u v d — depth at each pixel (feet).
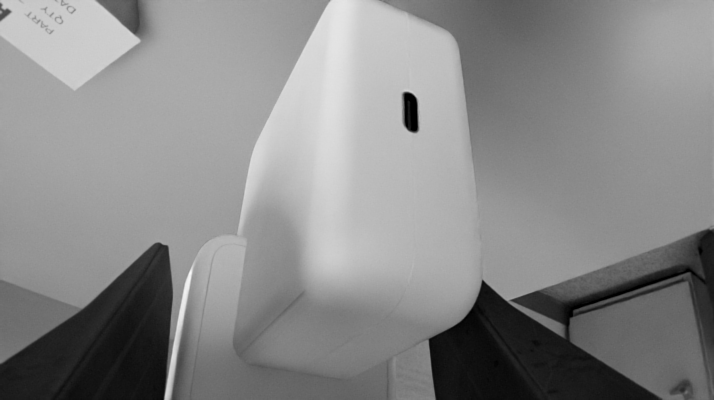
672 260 6.283
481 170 1.013
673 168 0.942
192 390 0.309
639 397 0.192
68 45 0.717
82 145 1.050
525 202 1.093
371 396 0.360
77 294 1.887
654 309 6.390
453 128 0.290
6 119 0.987
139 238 1.407
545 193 1.058
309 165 0.262
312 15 0.733
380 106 0.271
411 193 0.252
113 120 0.971
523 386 0.209
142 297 0.274
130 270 0.285
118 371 0.237
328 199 0.234
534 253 1.280
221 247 0.362
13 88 0.903
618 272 6.682
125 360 0.246
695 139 0.864
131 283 0.270
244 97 0.894
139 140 1.021
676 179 0.970
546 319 7.292
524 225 1.172
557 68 0.772
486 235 1.224
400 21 0.317
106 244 1.464
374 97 0.272
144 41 0.793
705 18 0.650
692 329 5.854
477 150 0.962
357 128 0.256
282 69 0.830
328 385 0.350
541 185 1.035
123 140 1.025
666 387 5.843
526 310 7.056
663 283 6.552
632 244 1.202
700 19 0.653
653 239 1.173
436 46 0.321
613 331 6.772
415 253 0.237
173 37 0.784
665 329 6.155
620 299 7.016
